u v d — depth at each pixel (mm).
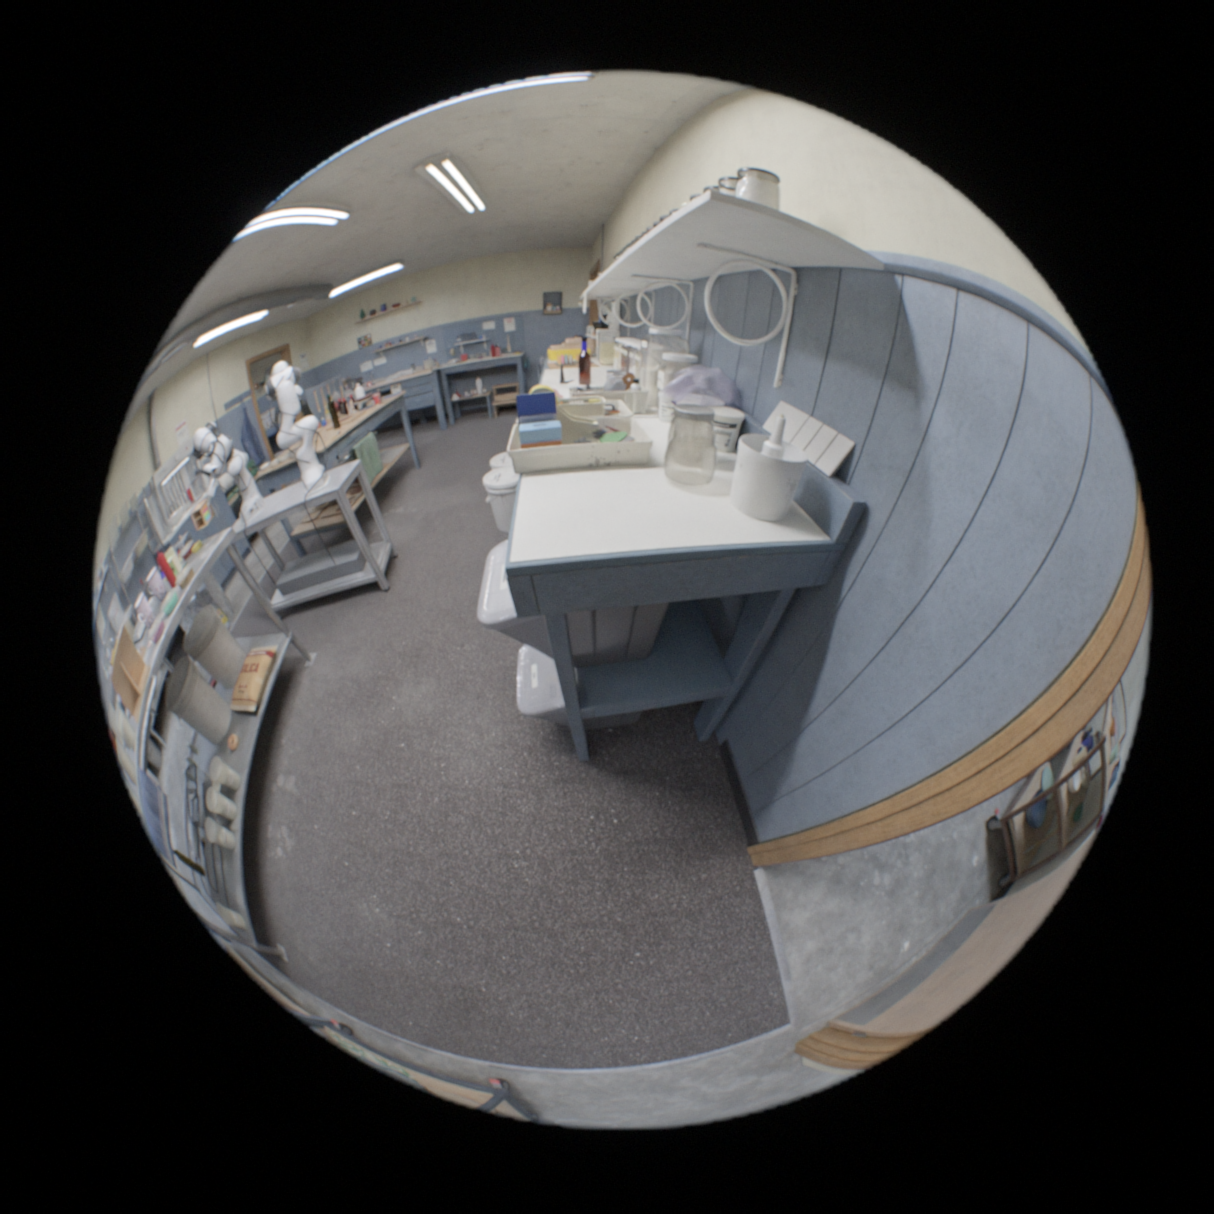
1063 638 146
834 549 541
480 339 3694
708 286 472
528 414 631
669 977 637
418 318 3250
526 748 1227
